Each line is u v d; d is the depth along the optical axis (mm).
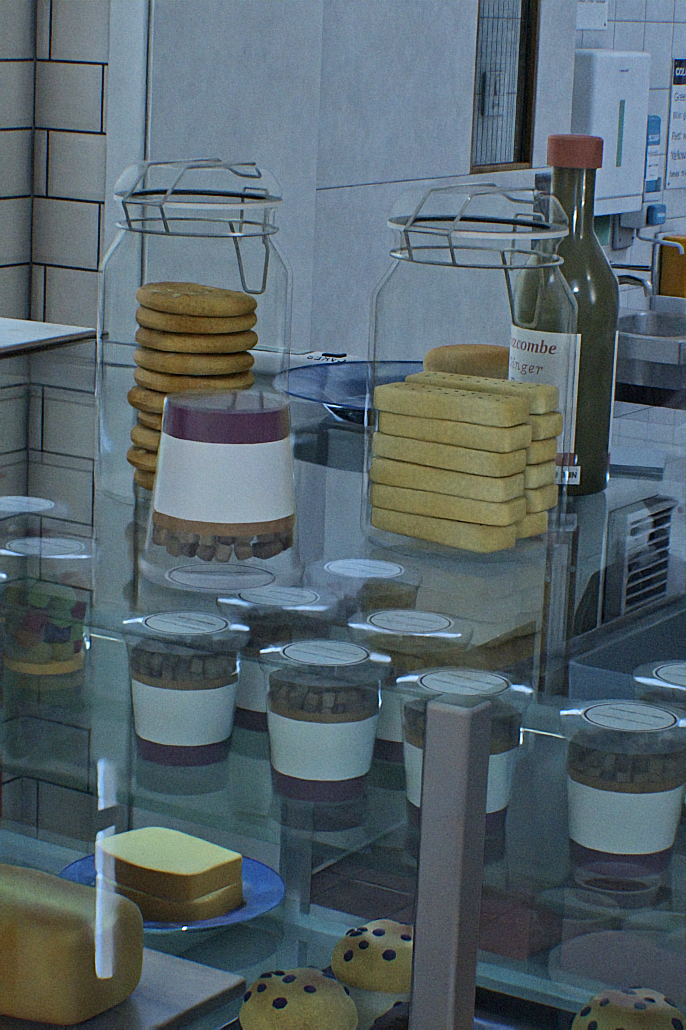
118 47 3571
